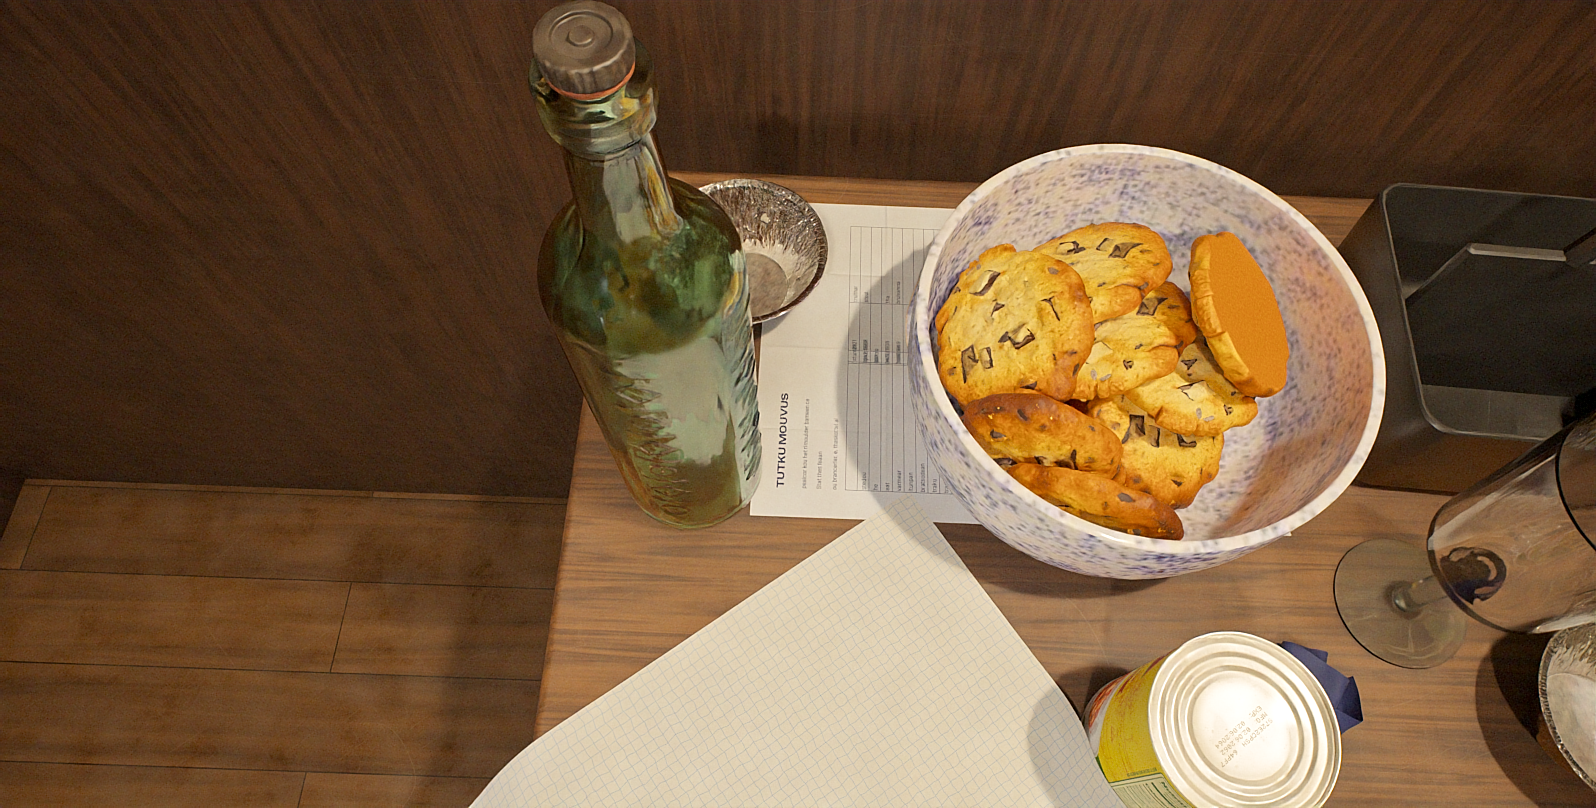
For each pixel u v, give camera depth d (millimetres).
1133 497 411
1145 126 603
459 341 899
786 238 560
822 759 459
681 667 475
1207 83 568
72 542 1267
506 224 724
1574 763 427
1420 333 497
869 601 491
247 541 1273
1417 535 512
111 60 581
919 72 568
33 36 565
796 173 657
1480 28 524
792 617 486
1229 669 382
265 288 822
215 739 1170
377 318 863
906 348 552
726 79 578
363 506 1296
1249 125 599
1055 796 453
